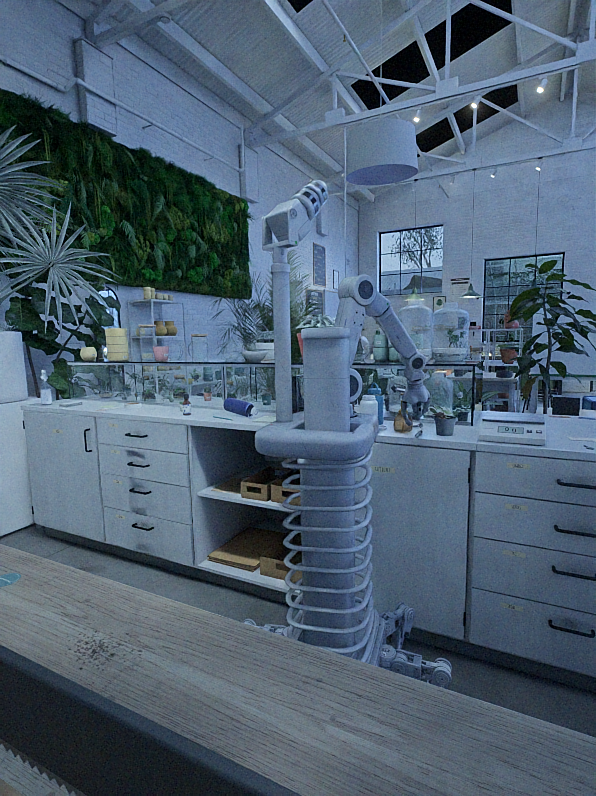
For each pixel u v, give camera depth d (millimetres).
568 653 1598
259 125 6764
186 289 5780
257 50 5748
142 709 489
